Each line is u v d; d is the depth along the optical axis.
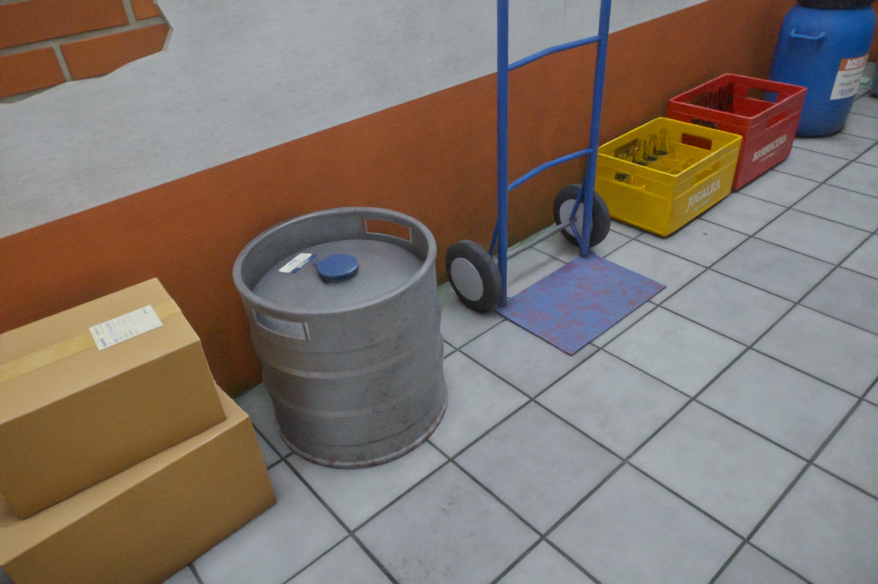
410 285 1.137
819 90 2.415
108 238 1.173
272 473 1.316
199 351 1.020
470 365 1.551
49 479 0.961
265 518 1.226
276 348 1.175
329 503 1.245
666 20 2.076
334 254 1.335
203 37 1.144
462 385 1.495
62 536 0.954
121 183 1.150
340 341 1.127
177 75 1.140
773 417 1.353
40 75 1.009
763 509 1.172
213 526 1.158
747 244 1.921
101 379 0.944
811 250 1.872
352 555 1.149
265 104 1.273
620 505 1.199
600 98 1.626
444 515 1.206
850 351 1.506
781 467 1.246
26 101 1.007
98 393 0.949
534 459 1.302
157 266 1.257
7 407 0.907
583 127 2.007
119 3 1.042
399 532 1.182
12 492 0.935
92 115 1.075
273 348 1.182
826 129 2.502
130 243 1.204
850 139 2.504
